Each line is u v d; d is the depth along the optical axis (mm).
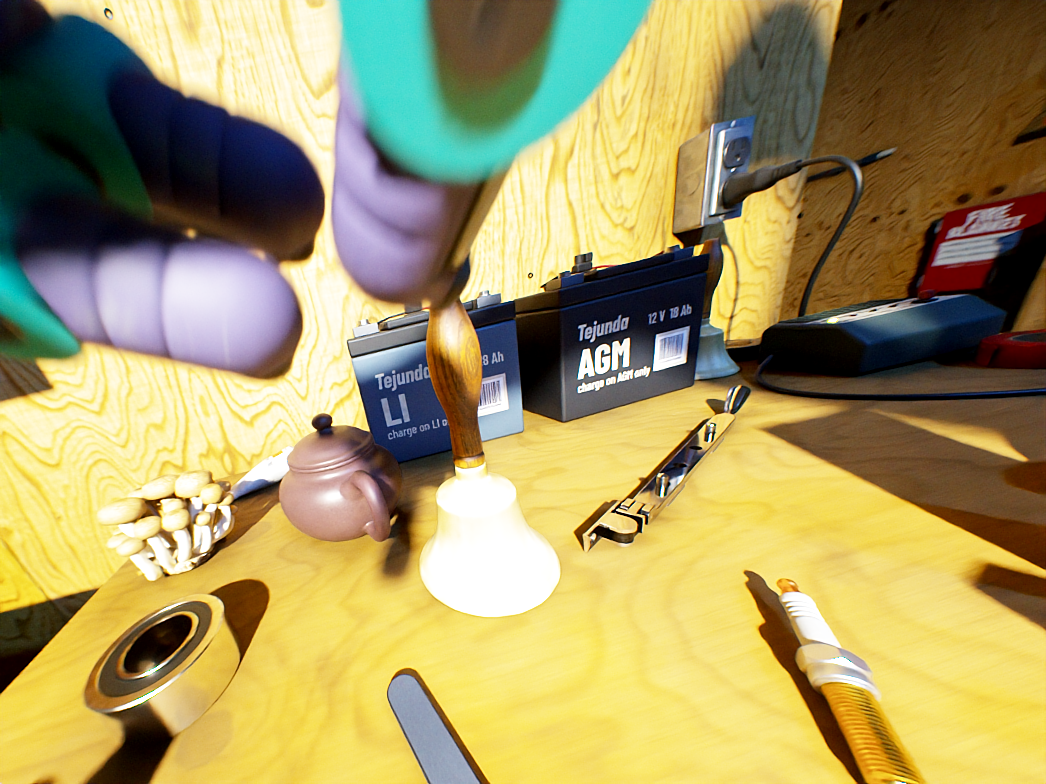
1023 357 264
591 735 113
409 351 326
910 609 127
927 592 131
